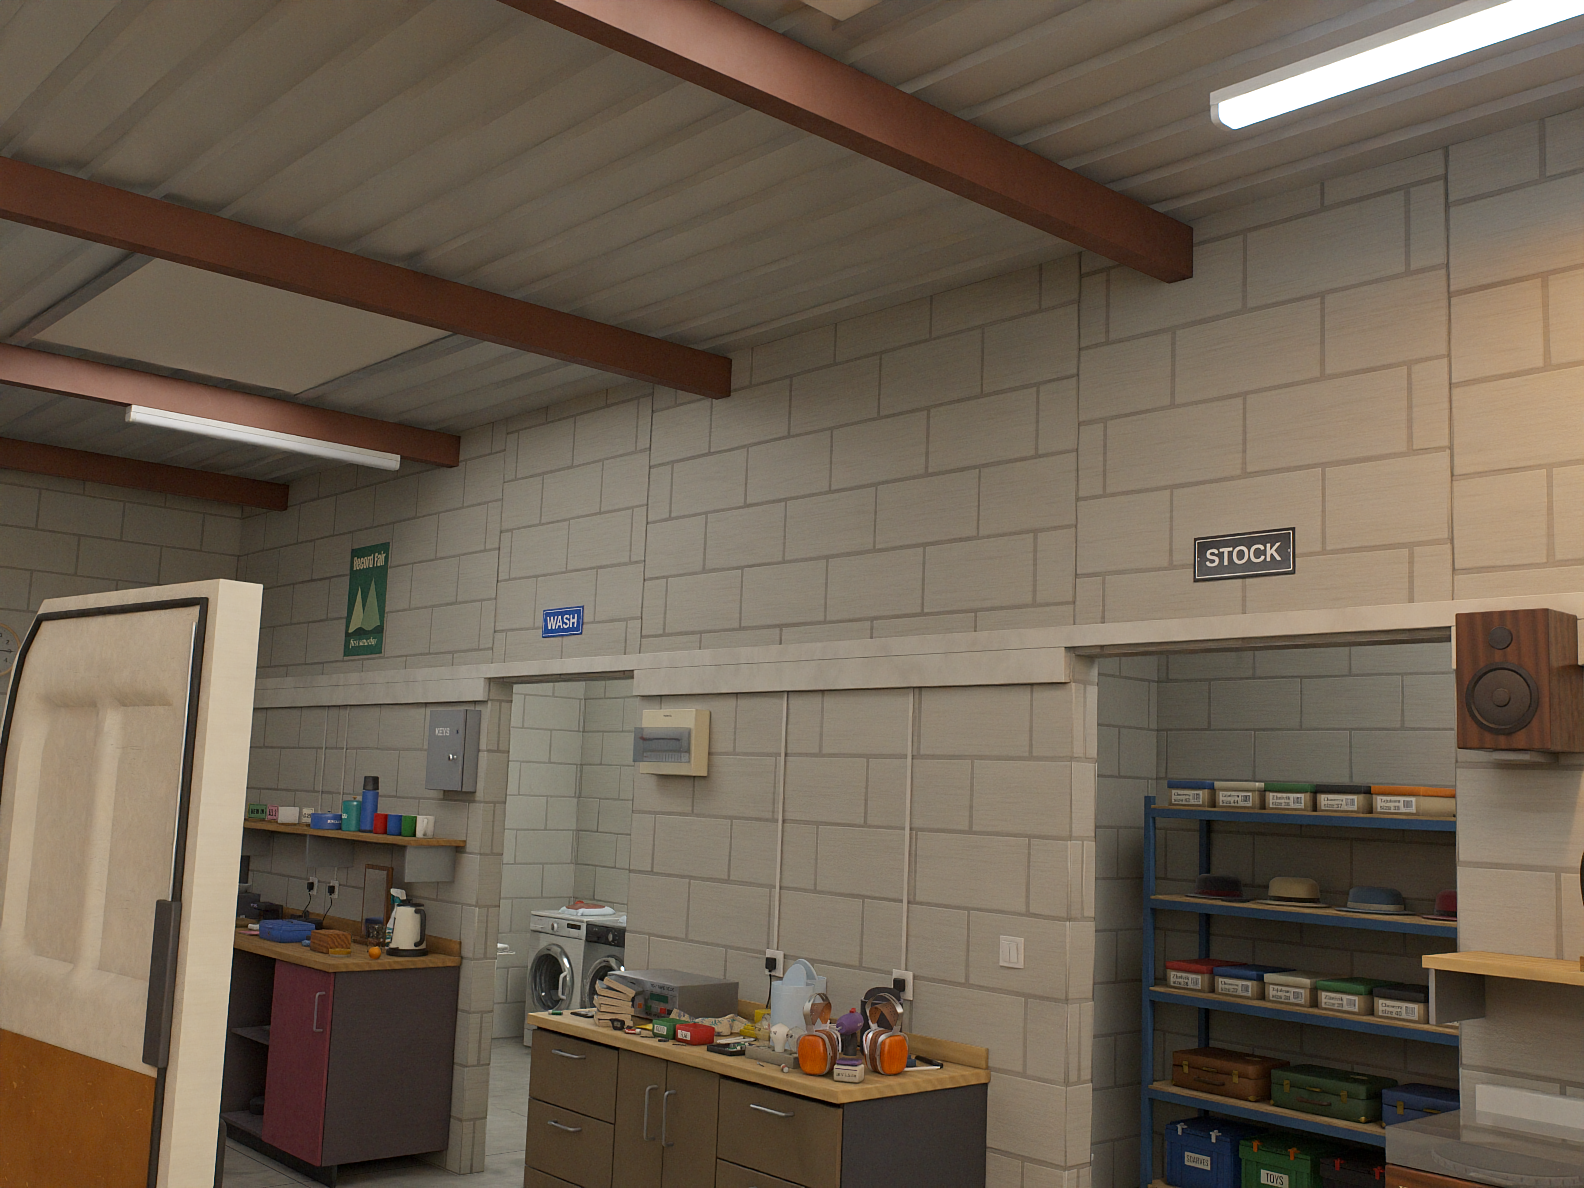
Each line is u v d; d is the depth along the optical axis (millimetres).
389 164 4178
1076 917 4347
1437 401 3687
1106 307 4471
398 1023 6512
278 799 8318
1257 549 4001
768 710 5387
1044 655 4457
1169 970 6497
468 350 5887
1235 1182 6214
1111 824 6849
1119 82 3485
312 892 7858
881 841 4905
